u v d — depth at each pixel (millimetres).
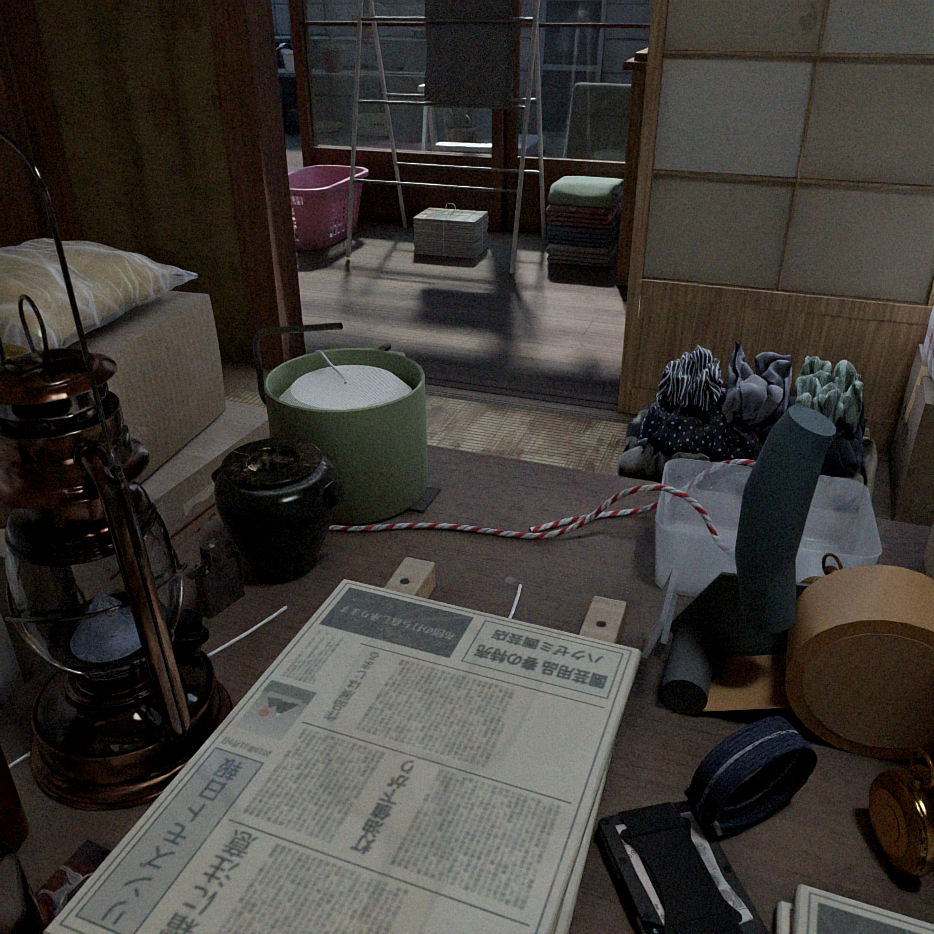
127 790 480
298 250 3547
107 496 400
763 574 484
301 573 661
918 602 474
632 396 2165
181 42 2130
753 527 474
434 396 2302
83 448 407
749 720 535
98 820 474
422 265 3350
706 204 1929
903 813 427
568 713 486
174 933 376
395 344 2630
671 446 1856
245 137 2174
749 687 539
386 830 421
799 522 467
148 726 479
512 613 623
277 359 2447
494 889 393
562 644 536
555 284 3132
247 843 415
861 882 439
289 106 6658
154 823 425
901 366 1927
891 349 1918
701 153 1885
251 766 455
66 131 2358
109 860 407
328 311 2895
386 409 687
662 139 1899
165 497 736
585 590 649
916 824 419
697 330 2045
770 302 1951
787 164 1838
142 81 2214
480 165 3663
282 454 653
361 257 3452
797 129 1802
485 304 2946
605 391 2322
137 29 2154
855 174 1803
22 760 510
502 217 3754
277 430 710
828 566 568
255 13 2065
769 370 1849
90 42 2214
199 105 2190
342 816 428
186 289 2459
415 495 748
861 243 1858
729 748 430
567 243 3308
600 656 527
